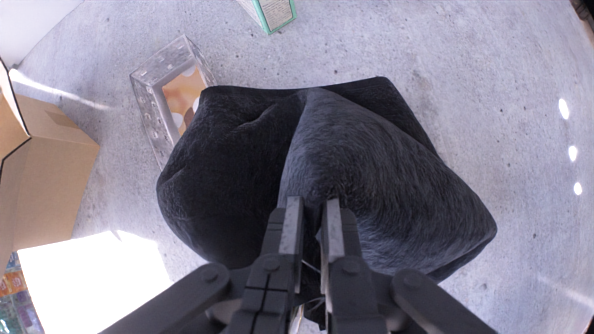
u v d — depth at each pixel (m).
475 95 0.230
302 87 0.257
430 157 0.175
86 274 0.290
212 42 0.274
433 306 0.059
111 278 0.282
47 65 0.325
